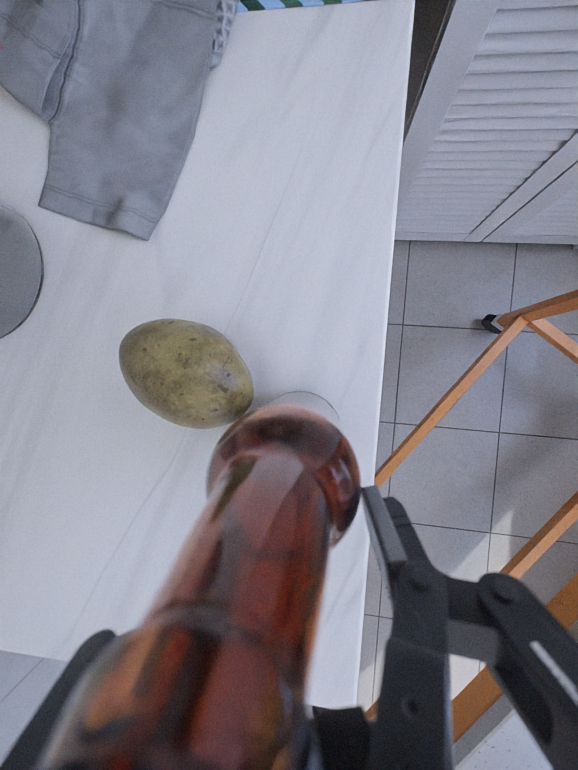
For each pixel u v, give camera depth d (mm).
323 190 248
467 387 861
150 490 266
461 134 568
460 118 538
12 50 257
